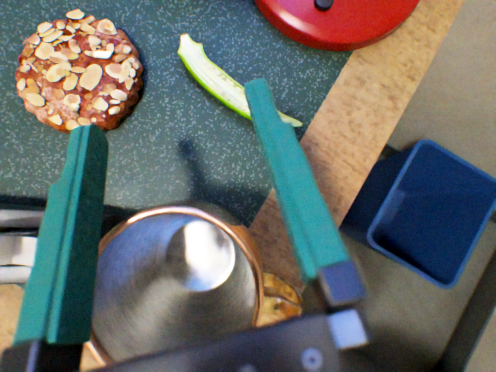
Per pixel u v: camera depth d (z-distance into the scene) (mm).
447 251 704
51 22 237
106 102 217
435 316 975
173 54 239
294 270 229
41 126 230
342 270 77
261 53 242
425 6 252
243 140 236
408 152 695
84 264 102
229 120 236
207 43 241
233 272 224
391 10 230
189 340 177
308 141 238
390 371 935
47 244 98
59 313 85
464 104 582
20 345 78
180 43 240
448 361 931
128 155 231
